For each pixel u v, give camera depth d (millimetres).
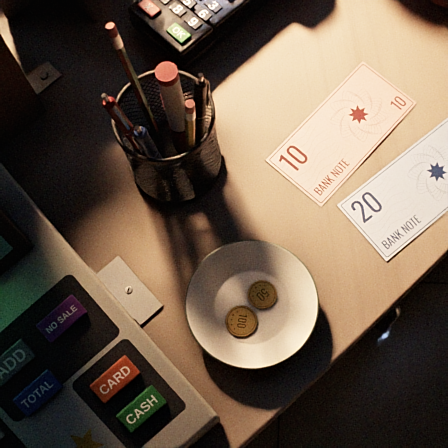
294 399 581
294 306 591
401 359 1464
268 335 588
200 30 651
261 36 686
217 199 636
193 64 680
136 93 567
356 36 680
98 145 659
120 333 532
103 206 640
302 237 621
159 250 625
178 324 604
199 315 587
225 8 657
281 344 578
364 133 647
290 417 1442
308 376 584
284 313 593
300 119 656
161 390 533
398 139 644
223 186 640
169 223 632
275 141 650
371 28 682
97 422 524
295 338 575
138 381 531
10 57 574
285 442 1426
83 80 682
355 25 684
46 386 516
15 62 584
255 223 627
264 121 657
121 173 649
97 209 640
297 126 654
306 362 587
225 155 649
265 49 681
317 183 635
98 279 535
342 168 638
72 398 523
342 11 690
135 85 557
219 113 662
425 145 640
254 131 655
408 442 1410
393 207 623
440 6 687
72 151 659
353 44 678
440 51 670
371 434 1420
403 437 1414
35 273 525
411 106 653
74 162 656
